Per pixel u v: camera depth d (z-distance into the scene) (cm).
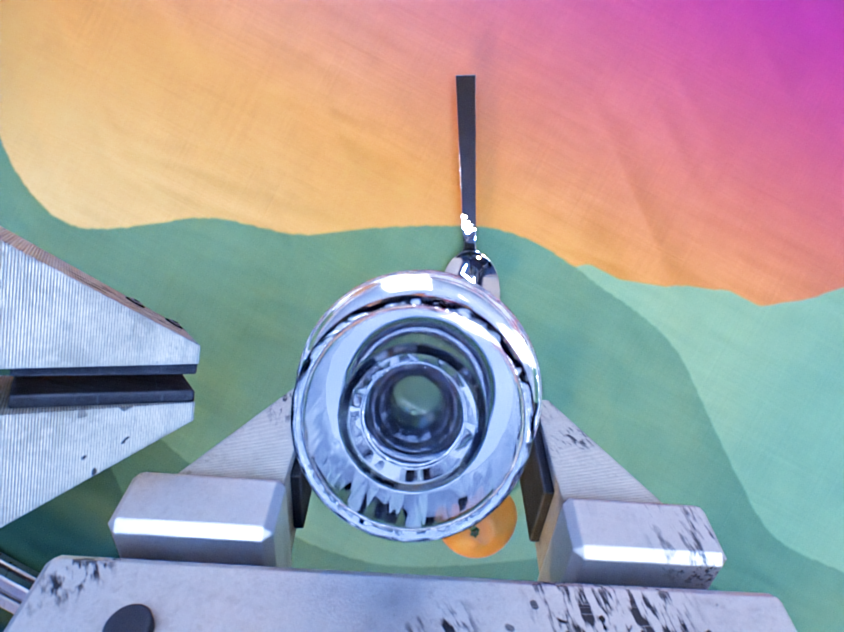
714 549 9.2
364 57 38.2
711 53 37.6
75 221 39.0
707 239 37.9
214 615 7.5
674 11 37.5
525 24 37.8
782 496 38.2
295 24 38.2
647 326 38.1
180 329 10.3
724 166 37.7
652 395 38.3
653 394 38.3
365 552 39.1
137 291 39.0
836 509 38.1
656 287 38.1
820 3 37.3
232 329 38.9
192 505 9.1
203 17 38.4
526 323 38.4
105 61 38.6
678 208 37.9
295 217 38.6
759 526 38.3
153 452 39.3
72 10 38.6
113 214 38.9
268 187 38.6
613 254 38.1
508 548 38.8
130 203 38.9
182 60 38.5
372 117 38.3
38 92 38.8
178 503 9.1
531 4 37.8
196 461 10.3
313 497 39.1
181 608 7.6
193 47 38.5
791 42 37.4
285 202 38.6
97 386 9.2
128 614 7.3
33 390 8.6
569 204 38.1
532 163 38.1
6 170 39.0
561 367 38.4
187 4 38.4
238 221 38.7
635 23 37.6
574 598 8.2
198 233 38.8
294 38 38.3
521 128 38.0
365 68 38.2
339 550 39.1
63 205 39.0
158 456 39.3
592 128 37.9
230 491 9.4
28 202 39.1
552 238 38.2
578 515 9.6
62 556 8.1
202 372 39.0
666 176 37.8
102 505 39.5
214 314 38.9
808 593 38.3
